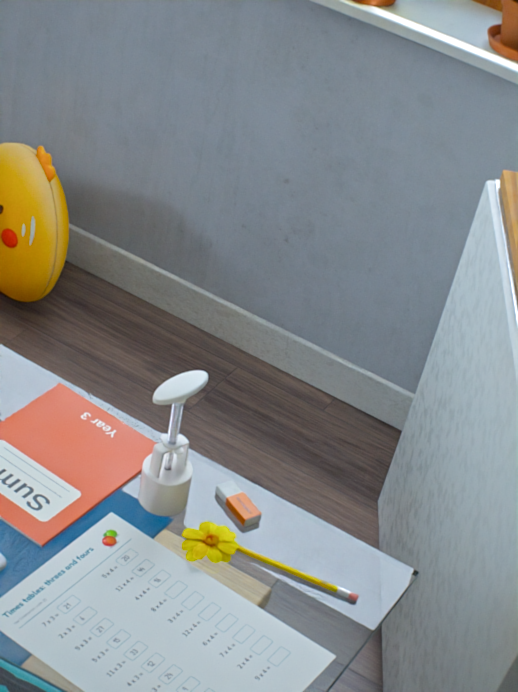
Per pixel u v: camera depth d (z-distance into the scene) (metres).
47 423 1.589
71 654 1.333
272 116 2.685
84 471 1.536
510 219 1.932
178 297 3.024
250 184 2.793
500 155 2.461
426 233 2.626
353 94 2.565
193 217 2.913
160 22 2.718
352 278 2.769
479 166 2.495
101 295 3.075
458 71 2.425
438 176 2.552
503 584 1.650
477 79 2.413
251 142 2.742
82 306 3.032
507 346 1.788
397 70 2.490
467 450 1.928
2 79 3.016
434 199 2.581
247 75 2.670
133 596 1.408
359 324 2.815
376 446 2.820
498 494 1.734
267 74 2.644
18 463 1.528
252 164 2.767
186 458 1.499
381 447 2.820
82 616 1.374
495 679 1.618
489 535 1.748
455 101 2.458
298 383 2.941
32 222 2.815
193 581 1.438
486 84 2.408
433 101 2.482
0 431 1.565
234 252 2.899
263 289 2.905
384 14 2.427
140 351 2.940
